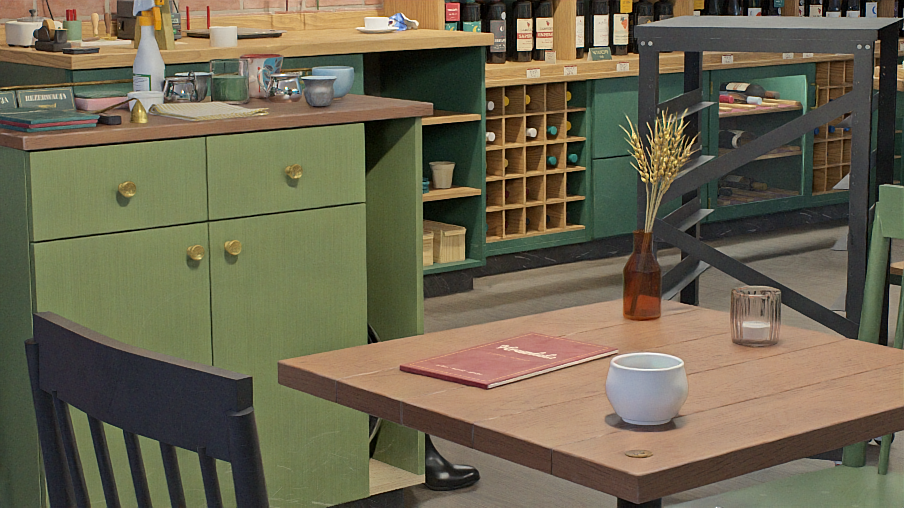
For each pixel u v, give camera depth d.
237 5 6.367
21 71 5.563
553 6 6.983
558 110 6.822
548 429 1.917
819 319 4.061
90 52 5.387
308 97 3.742
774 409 1.991
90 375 1.753
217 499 1.643
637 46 7.251
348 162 3.713
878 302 2.755
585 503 4.087
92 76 5.378
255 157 3.571
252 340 3.623
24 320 3.361
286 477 3.720
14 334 3.401
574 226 6.977
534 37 6.933
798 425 1.927
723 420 1.948
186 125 3.458
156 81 3.790
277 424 3.688
